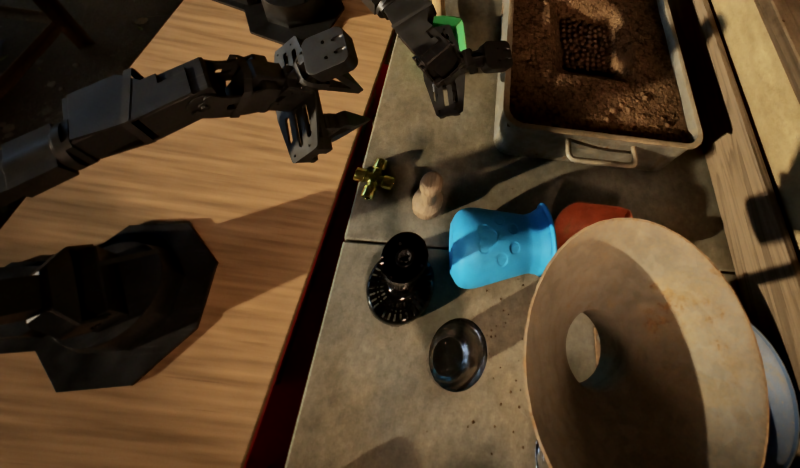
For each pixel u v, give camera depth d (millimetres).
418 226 723
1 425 560
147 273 622
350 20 1060
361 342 615
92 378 596
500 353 638
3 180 358
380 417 571
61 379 589
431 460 555
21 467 542
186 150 806
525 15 917
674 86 871
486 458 566
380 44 1034
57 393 587
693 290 408
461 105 694
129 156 781
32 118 1413
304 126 490
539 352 357
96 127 379
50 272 526
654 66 898
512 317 669
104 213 721
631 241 415
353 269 667
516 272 645
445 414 585
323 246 1191
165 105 395
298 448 539
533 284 703
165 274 634
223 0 1014
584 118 784
